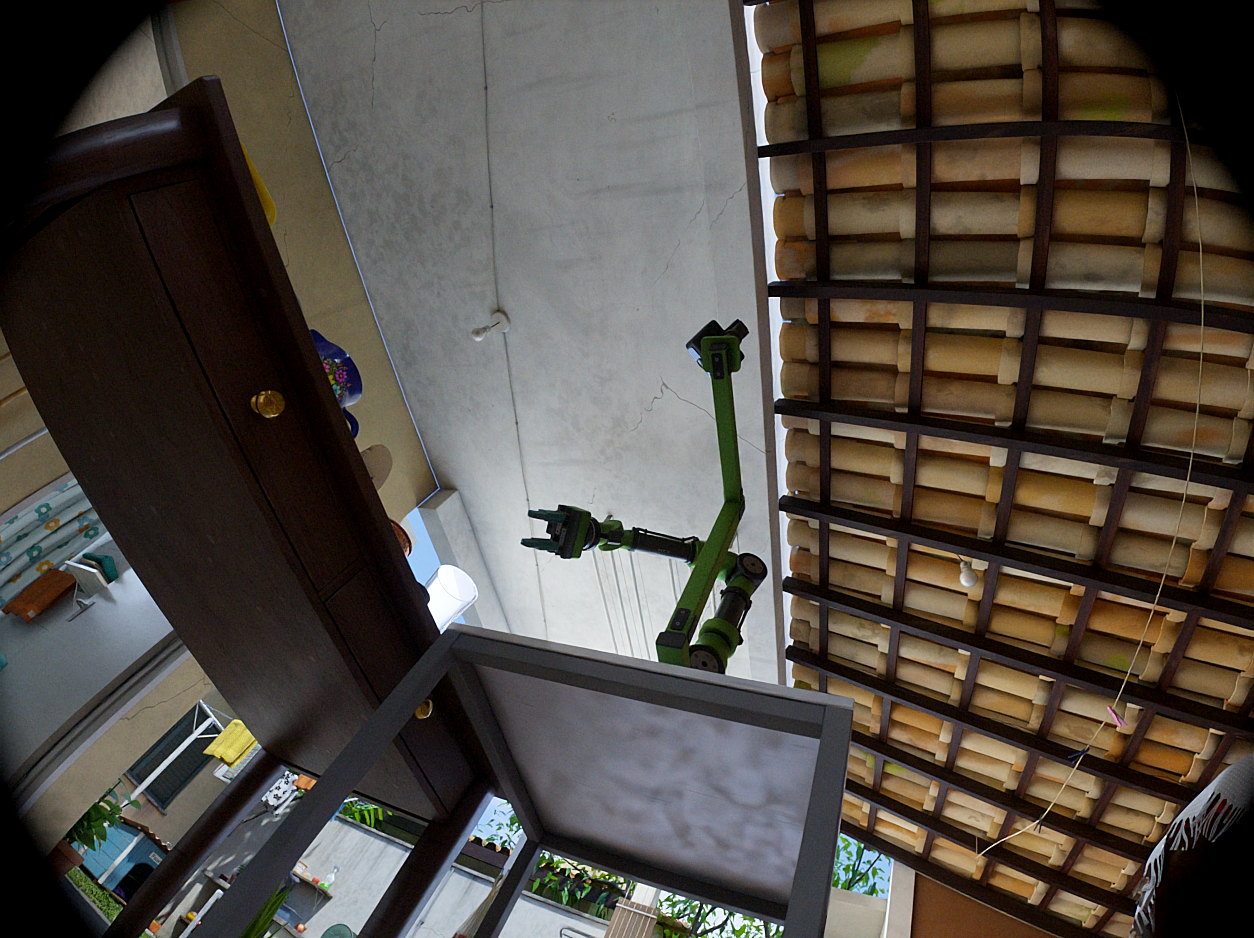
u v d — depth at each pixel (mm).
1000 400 2138
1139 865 2681
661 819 912
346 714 871
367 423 3126
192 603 889
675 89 2034
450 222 2653
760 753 728
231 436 612
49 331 641
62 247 542
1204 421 1746
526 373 2954
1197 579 1943
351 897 5682
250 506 652
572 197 2391
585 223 2432
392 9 2197
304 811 611
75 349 635
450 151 2464
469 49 2195
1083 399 1986
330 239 2808
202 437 616
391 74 2357
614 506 3213
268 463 654
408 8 2176
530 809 1045
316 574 723
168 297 539
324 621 740
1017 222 1832
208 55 2097
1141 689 2239
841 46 1883
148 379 600
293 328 630
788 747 702
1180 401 1806
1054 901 3218
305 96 2548
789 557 3459
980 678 2812
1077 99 1532
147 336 560
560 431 3072
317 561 724
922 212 1979
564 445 3113
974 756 3116
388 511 3302
